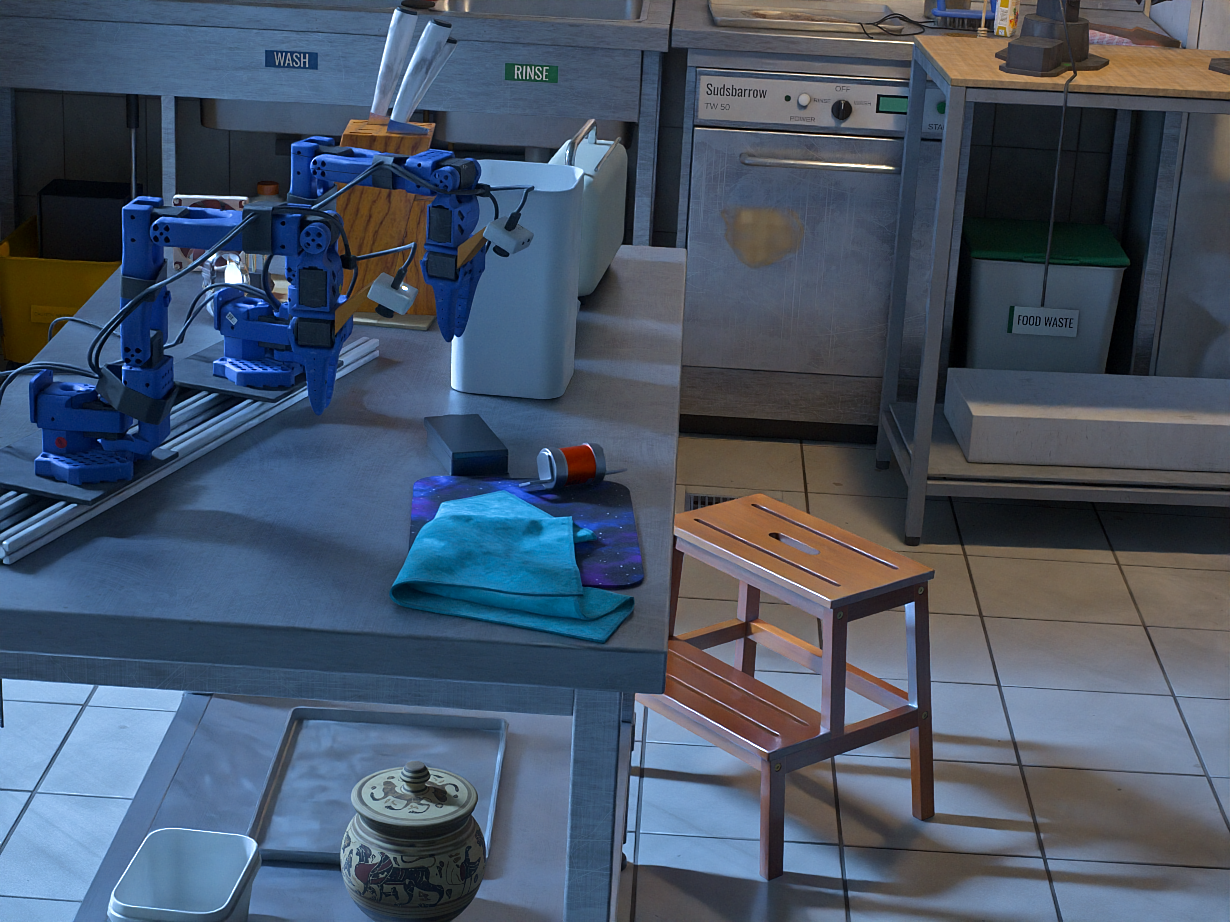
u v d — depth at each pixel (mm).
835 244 4945
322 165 2292
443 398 2459
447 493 2187
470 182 2276
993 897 3326
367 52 4850
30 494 2084
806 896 3305
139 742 3647
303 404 2419
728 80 4837
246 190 5619
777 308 4998
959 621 4259
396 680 1950
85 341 2586
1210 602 4402
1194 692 4017
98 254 5343
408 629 1897
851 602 3317
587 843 1983
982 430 4605
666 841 3435
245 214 2019
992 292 5053
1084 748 3792
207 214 2069
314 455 2275
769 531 3529
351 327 2080
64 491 2077
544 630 1905
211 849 2707
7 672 1963
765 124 4865
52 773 3536
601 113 4872
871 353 5022
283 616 1909
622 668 1889
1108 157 5503
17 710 3729
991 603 4347
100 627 1897
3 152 5548
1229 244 5099
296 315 2041
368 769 3080
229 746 3127
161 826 2912
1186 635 4249
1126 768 3731
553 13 5261
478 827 2707
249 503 2145
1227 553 4648
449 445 2248
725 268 4973
